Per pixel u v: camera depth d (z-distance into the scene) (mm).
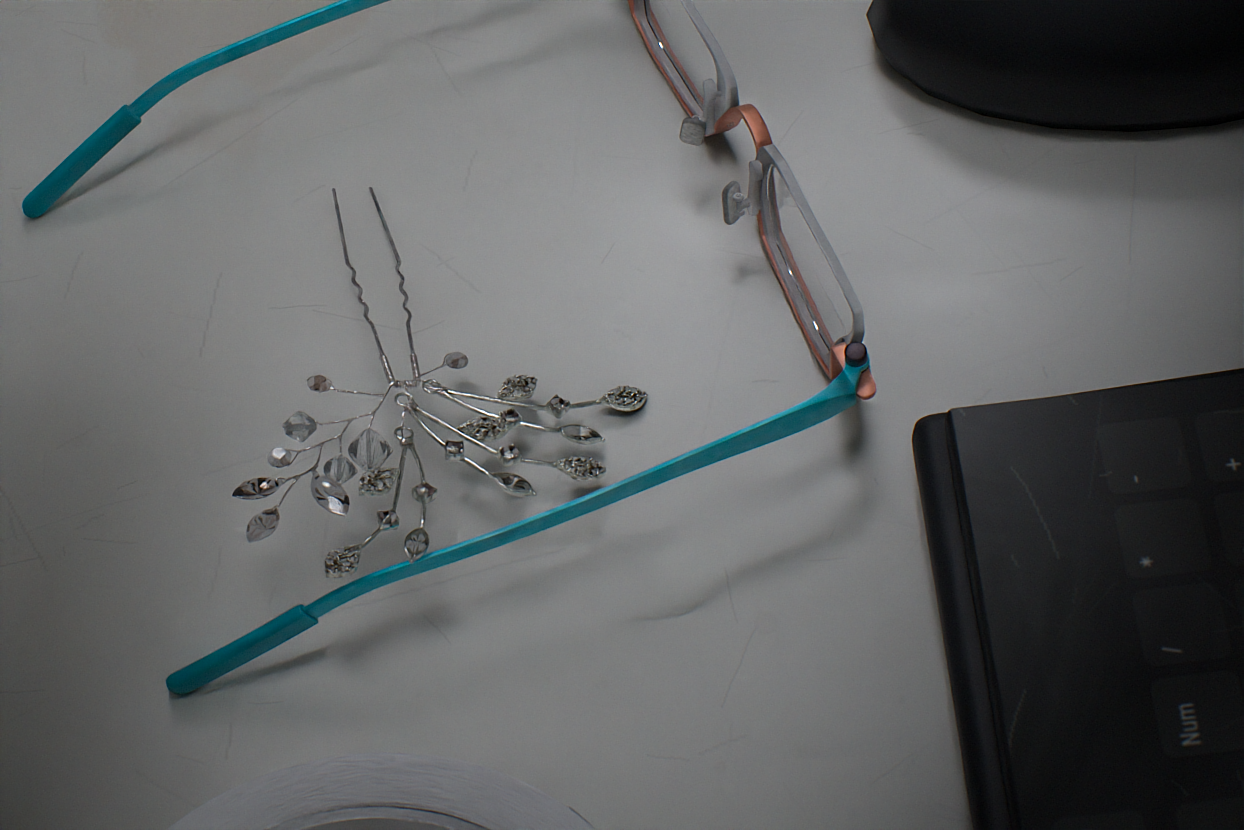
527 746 496
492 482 535
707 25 601
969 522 482
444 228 579
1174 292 530
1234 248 534
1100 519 478
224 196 598
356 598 524
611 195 575
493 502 532
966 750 465
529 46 608
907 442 521
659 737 491
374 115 604
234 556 536
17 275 595
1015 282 540
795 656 496
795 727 487
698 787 483
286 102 612
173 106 618
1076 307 533
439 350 558
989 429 494
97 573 540
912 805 472
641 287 558
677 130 583
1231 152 549
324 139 602
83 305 586
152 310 581
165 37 633
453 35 615
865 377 511
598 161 582
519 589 518
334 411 554
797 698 490
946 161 563
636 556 517
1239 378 492
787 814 476
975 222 551
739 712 491
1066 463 486
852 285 547
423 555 501
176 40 632
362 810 439
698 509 521
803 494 518
